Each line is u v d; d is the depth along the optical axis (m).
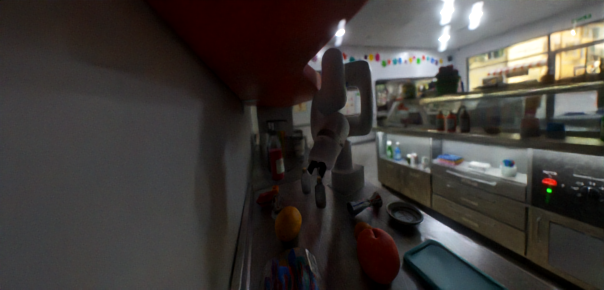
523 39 5.314
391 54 5.872
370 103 0.558
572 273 0.961
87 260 0.072
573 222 0.934
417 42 5.720
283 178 0.835
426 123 2.799
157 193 0.122
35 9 0.064
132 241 0.096
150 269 0.107
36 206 0.058
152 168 0.120
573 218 0.932
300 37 0.221
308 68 0.485
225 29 0.180
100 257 0.077
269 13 0.162
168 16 0.150
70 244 0.066
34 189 0.058
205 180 0.222
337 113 0.421
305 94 0.623
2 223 0.050
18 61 0.058
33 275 0.055
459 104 3.673
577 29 24.528
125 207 0.094
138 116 0.112
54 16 0.070
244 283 0.298
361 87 0.552
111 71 0.095
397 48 5.961
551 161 0.982
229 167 0.383
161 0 0.131
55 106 0.067
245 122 0.961
